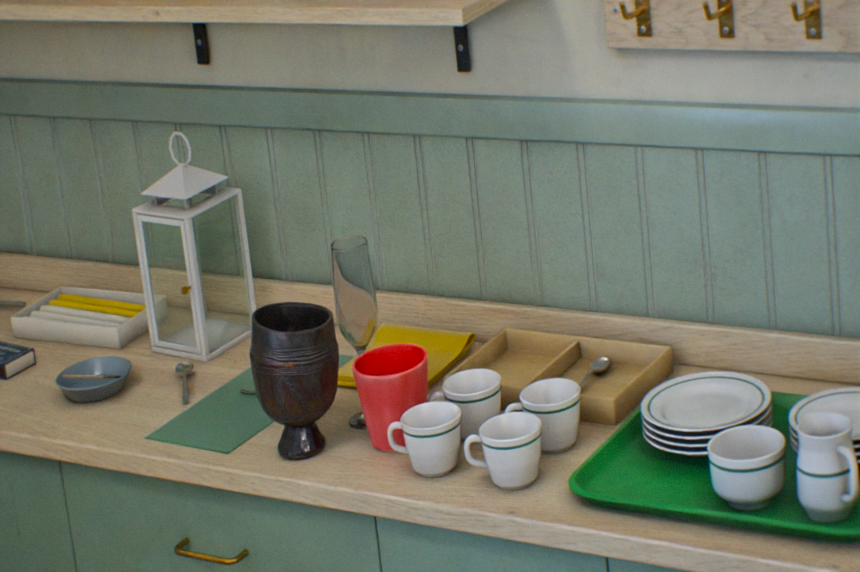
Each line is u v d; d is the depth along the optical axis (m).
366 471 2.904
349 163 3.327
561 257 3.146
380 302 3.343
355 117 3.287
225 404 3.190
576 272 3.138
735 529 2.591
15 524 3.303
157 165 3.563
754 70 2.886
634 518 2.658
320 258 3.414
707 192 2.976
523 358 3.151
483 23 3.117
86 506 3.197
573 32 3.033
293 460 2.974
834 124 2.830
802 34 2.809
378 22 2.944
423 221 3.278
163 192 3.343
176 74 3.488
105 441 3.138
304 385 2.917
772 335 2.957
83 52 3.594
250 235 3.486
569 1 3.023
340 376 3.183
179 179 3.342
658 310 3.074
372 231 3.338
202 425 3.132
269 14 3.051
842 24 2.773
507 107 3.122
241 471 2.971
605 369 3.046
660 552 2.597
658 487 2.715
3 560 3.343
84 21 3.574
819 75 2.833
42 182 3.732
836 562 2.481
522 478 2.770
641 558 2.616
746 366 2.994
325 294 3.404
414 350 2.983
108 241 3.679
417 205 3.273
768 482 2.595
